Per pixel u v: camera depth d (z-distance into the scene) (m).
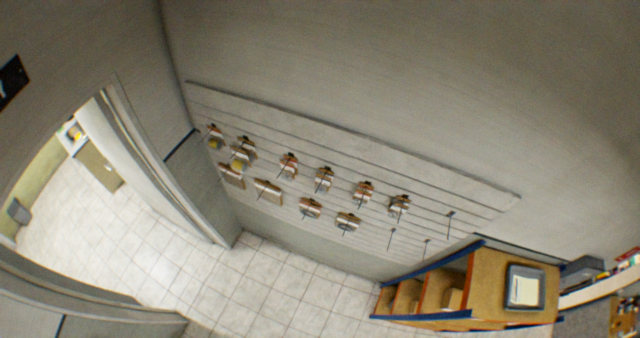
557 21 0.248
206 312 1.655
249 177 1.217
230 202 1.755
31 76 0.229
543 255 0.817
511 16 0.305
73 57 0.352
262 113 0.794
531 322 0.618
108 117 0.719
